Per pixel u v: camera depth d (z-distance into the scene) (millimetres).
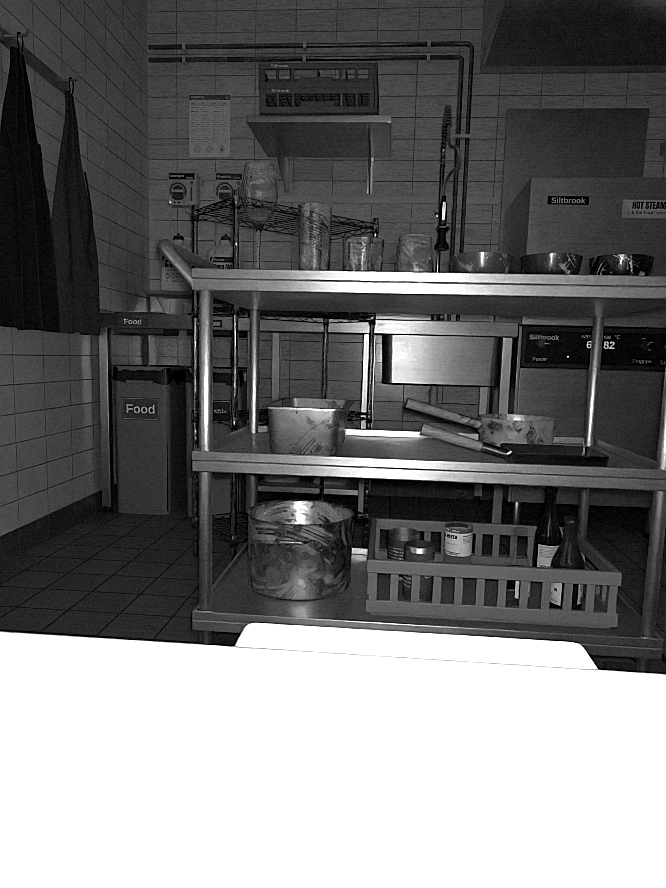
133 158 3181
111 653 178
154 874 100
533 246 2634
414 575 1326
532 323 2670
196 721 142
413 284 1181
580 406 2689
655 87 3129
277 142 3017
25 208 2145
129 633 1703
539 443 1461
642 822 114
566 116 3149
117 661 173
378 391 3431
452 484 3463
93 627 1734
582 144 3159
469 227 3285
